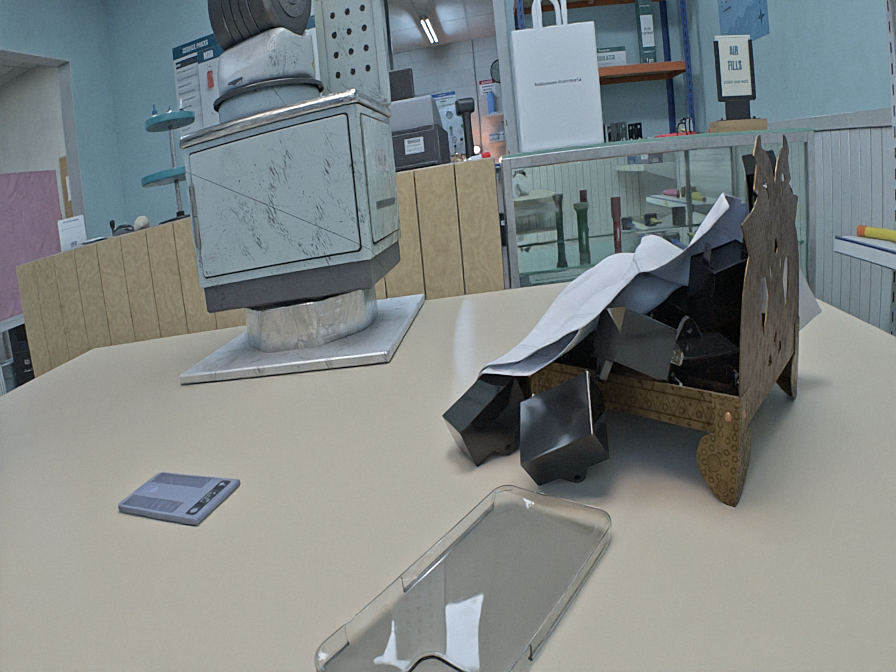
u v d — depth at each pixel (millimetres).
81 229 1885
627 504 294
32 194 3167
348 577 276
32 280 1741
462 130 8278
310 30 3453
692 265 349
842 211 1666
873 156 1441
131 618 255
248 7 646
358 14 778
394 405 494
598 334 338
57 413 625
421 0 5919
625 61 2957
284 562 294
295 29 688
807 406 347
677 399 288
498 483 342
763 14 2059
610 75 3203
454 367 567
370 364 622
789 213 319
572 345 331
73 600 269
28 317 1774
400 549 293
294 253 654
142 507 359
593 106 1553
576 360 373
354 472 385
